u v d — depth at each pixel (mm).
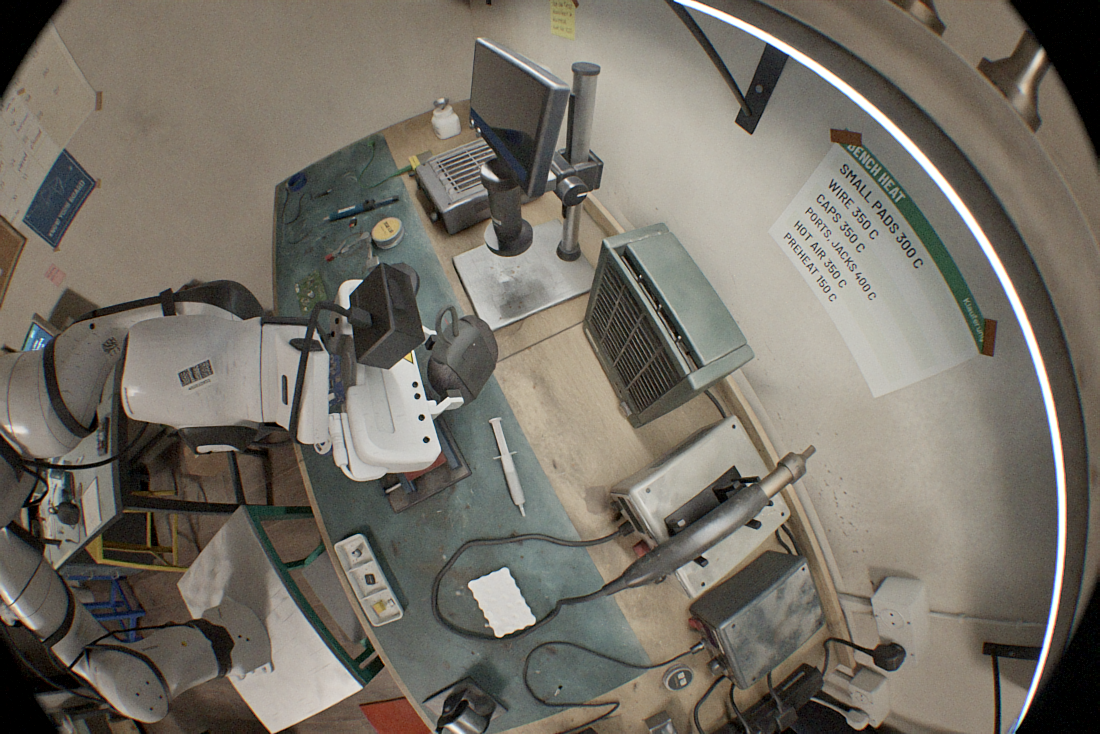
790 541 374
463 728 244
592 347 483
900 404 196
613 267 318
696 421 443
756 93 196
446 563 382
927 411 165
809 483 358
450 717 256
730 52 189
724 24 169
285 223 598
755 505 249
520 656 336
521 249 420
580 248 545
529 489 416
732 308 397
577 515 405
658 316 301
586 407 453
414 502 400
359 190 620
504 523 401
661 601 360
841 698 281
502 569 374
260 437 1026
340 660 382
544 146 225
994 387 90
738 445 328
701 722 277
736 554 287
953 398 134
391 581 371
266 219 750
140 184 362
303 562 898
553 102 190
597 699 309
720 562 285
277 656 363
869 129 125
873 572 247
